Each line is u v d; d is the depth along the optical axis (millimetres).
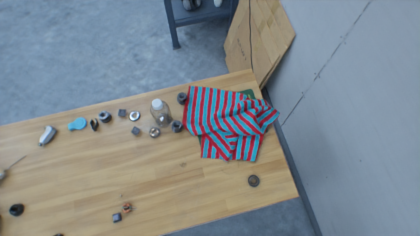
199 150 850
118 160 841
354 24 841
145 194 799
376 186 922
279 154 842
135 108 910
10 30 2192
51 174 826
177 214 776
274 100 1734
